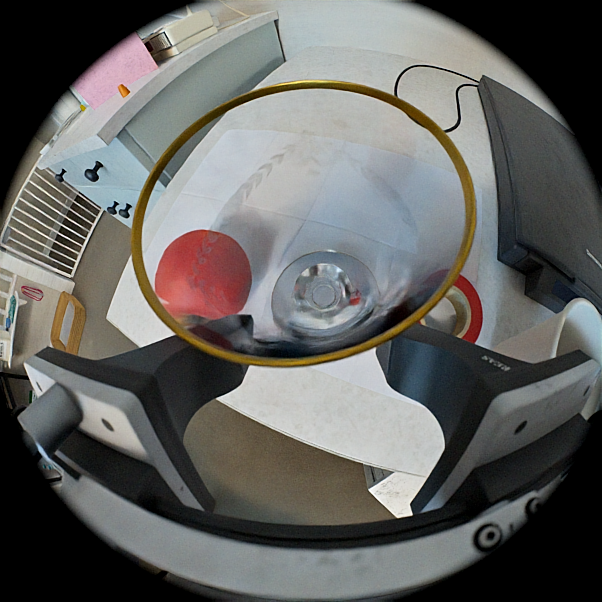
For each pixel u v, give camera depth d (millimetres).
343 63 270
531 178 133
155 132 227
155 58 186
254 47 270
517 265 150
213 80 255
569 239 115
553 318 81
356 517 707
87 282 1213
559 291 123
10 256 615
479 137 199
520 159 139
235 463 837
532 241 123
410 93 230
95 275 1209
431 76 242
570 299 118
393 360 80
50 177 1166
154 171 51
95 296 1166
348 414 158
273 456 829
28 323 851
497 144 171
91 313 1142
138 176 275
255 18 206
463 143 199
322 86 53
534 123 149
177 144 54
